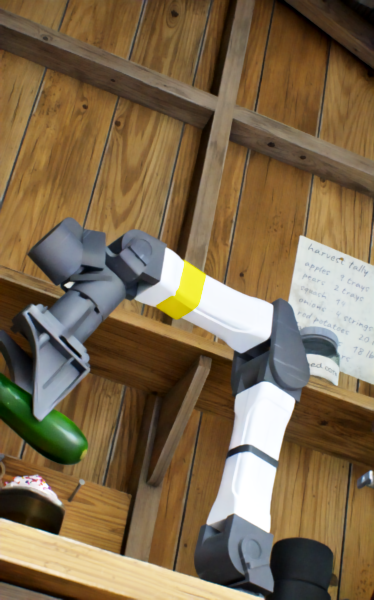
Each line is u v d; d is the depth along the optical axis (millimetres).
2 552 1064
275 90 2409
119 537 1708
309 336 1888
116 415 1894
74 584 1084
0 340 1390
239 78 2295
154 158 2194
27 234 2002
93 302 1395
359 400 1793
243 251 2165
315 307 2163
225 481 1449
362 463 1937
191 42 2385
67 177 2094
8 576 1094
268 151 2296
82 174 2111
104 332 1734
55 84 2191
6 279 1661
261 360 1534
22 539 1077
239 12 2391
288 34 2511
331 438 1885
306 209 2277
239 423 1498
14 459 1706
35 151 2096
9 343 1392
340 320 2170
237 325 1529
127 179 2144
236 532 1377
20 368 1387
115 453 1860
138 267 1432
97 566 1092
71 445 1307
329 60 2519
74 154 2126
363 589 1909
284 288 2159
